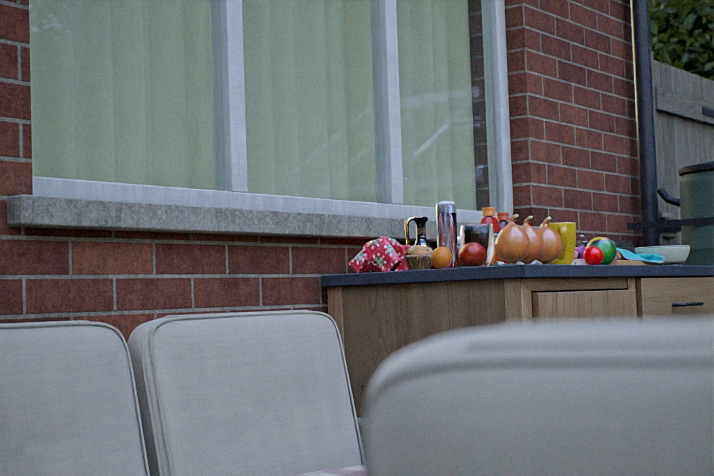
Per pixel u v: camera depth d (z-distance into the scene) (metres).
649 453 0.541
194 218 2.559
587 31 4.294
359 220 3.037
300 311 2.564
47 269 2.291
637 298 3.115
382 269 2.900
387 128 3.381
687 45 9.023
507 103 3.929
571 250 2.943
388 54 3.390
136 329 2.231
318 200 3.091
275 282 2.827
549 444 0.572
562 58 4.119
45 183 2.387
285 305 2.852
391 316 2.843
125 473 2.054
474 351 0.616
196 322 2.300
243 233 2.690
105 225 2.357
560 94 4.090
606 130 4.371
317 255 2.962
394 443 0.636
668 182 4.878
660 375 0.545
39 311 2.270
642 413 0.545
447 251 2.773
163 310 2.530
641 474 0.544
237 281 2.721
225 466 2.242
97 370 2.058
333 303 2.943
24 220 2.201
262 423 2.361
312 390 2.498
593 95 4.301
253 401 2.352
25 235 2.255
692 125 5.134
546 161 3.976
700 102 5.168
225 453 2.251
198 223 2.567
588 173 4.228
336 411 2.548
